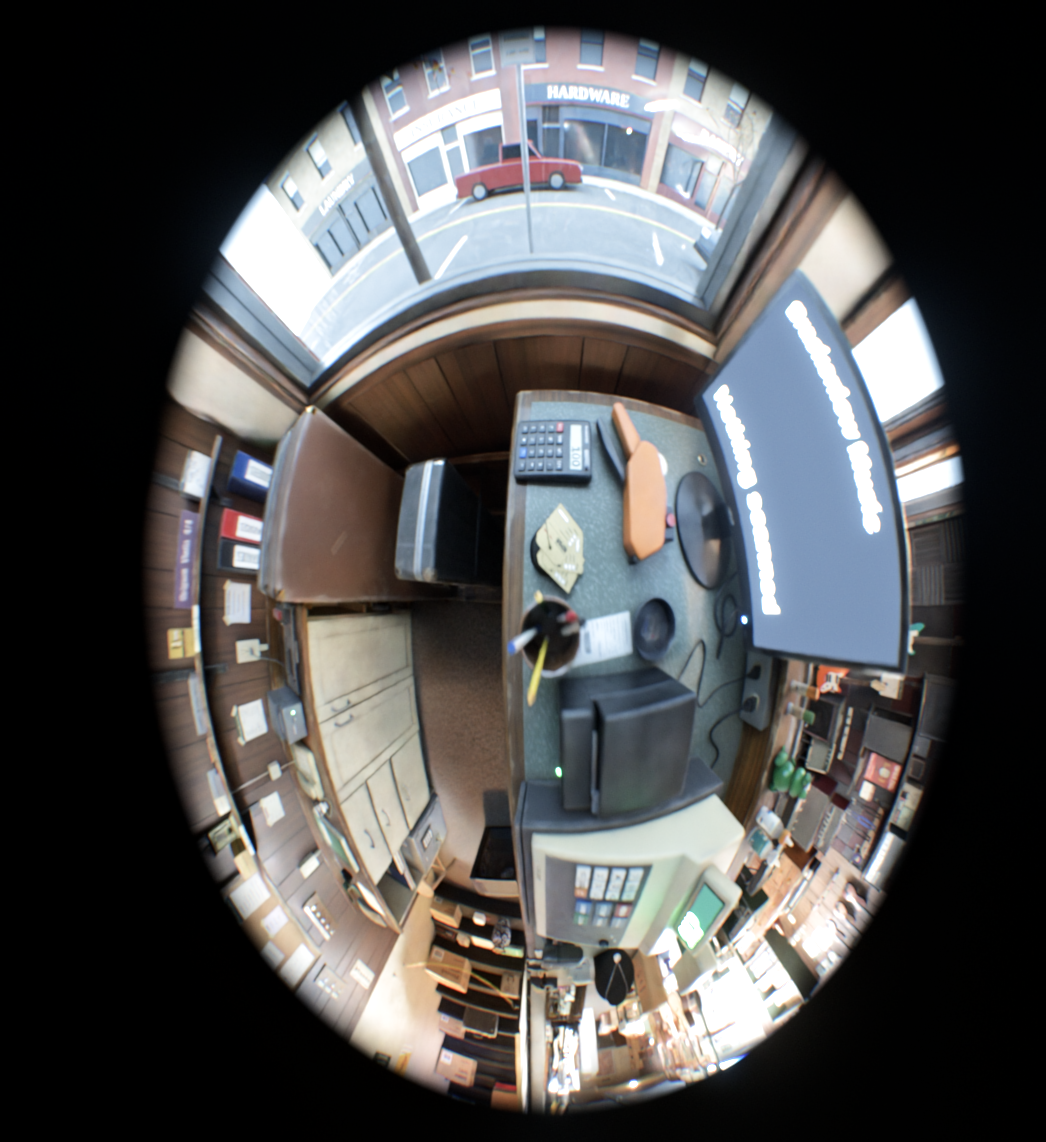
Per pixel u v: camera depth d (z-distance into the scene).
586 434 0.348
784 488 0.155
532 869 0.211
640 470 0.321
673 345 0.291
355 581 0.433
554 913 0.171
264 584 0.168
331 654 0.512
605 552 0.353
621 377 0.409
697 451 0.368
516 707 0.338
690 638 0.342
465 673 1.231
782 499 0.161
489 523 0.873
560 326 0.302
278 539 0.171
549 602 0.342
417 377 0.361
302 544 0.239
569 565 0.340
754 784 0.228
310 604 0.275
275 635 0.331
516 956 0.623
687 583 0.349
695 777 0.259
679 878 0.132
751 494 0.217
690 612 0.345
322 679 0.441
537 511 0.358
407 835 0.707
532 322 0.293
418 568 0.433
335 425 0.291
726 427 0.236
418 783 0.958
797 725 1.095
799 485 0.129
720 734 0.325
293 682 0.320
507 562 0.359
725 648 0.339
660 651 0.330
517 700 0.338
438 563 0.463
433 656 1.238
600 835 0.210
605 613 0.346
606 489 0.361
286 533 0.190
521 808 0.253
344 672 0.574
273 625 0.325
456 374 0.389
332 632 0.527
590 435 0.347
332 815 0.299
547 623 0.339
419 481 0.449
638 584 0.349
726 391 0.212
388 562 0.595
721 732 0.325
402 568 0.434
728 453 0.247
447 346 0.310
